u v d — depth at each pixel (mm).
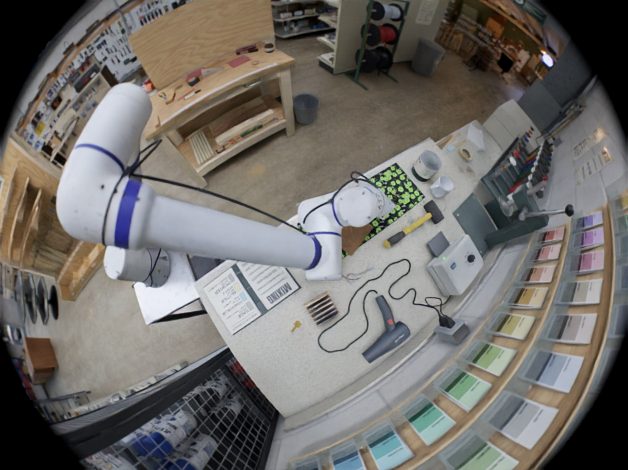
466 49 3404
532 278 354
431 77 2479
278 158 1922
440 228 820
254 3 843
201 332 1500
